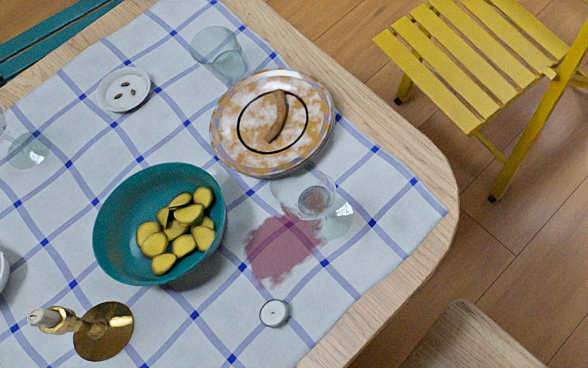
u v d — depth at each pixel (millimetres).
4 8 2207
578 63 1530
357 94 1231
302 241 1100
